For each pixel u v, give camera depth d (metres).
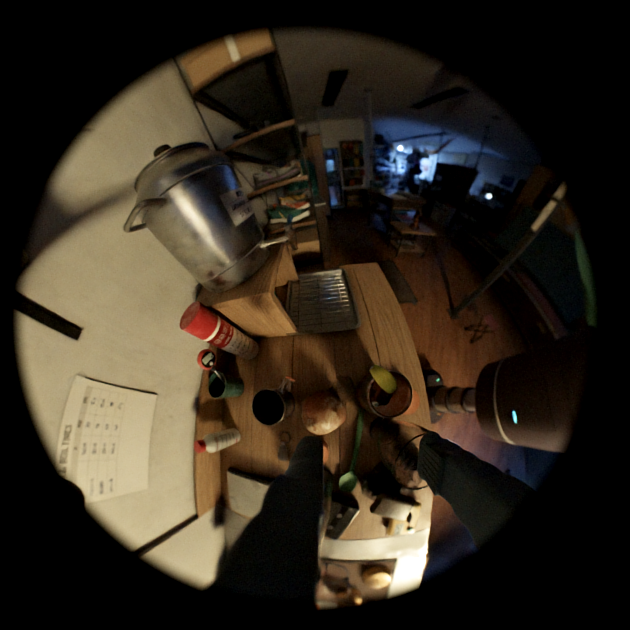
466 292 1.038
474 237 0.973
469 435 0.391
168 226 0.101
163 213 0.085
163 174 0.053
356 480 0.147
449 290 1.131
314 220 0.577
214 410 0.266
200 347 0.287
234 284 0.228
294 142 0.354
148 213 0.075
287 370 0.328
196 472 0.132
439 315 1.033
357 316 0.339
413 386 0.231
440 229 1.884
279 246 0.285
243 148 0.276
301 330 0.377
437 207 1.824
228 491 0.152
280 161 1.253
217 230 0.146
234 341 0.276
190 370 0.242
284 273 0.446
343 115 0.878
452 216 1.618
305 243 0.702
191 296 0.272
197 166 0.072
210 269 0.184
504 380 0.110
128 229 0.061
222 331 0.240
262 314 0.272
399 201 1.185
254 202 0.607
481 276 1.055
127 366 0.103
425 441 0.058
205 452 0.183
